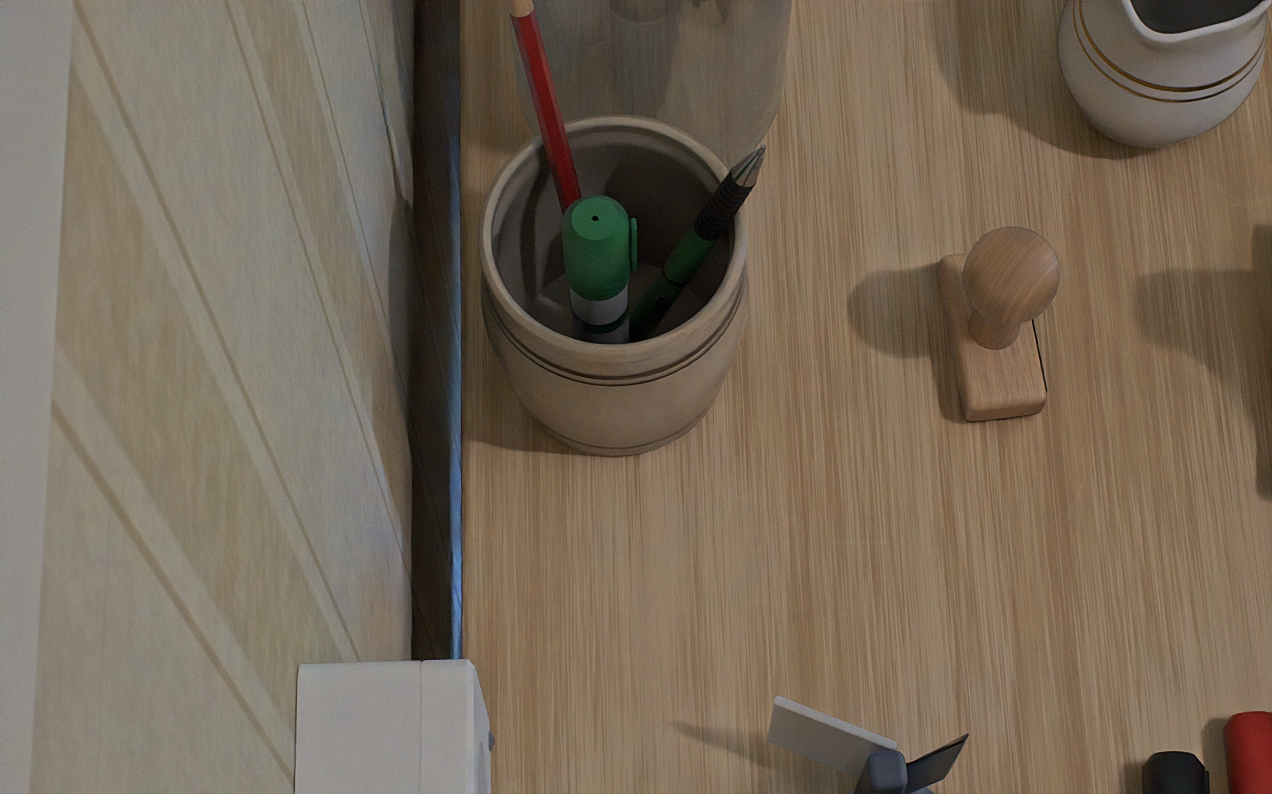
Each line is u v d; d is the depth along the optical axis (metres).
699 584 0.810
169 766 0.396
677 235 0.822
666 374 0.755
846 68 0.884
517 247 0.807
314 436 0.594
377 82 0.781
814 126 0.875
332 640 0.618
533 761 0.788
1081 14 0.824
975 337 0.823
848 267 0.854
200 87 0.445
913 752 0.789
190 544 0.421
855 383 0.837
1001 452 0.828
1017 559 0.813
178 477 0.412
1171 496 0.822
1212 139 0.873
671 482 0.824
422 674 0.549
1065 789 0.784
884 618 0.806
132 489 0.373
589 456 0.827
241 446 0.480
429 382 0.956
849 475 0.825
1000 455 0.827
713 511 0.820
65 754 0.324
